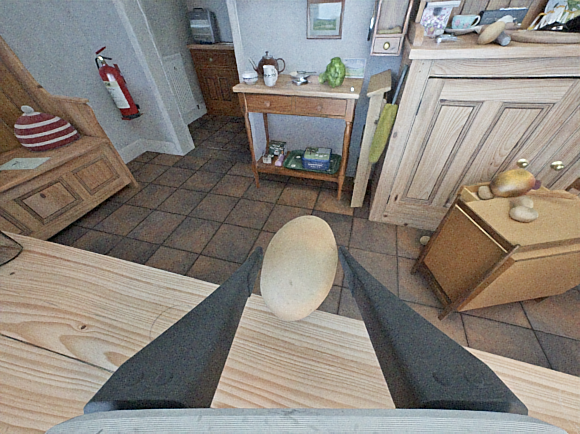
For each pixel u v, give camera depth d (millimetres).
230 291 117
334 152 1977
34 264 490
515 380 328
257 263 164
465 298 977
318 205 1806
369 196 1877
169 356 76
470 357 74
